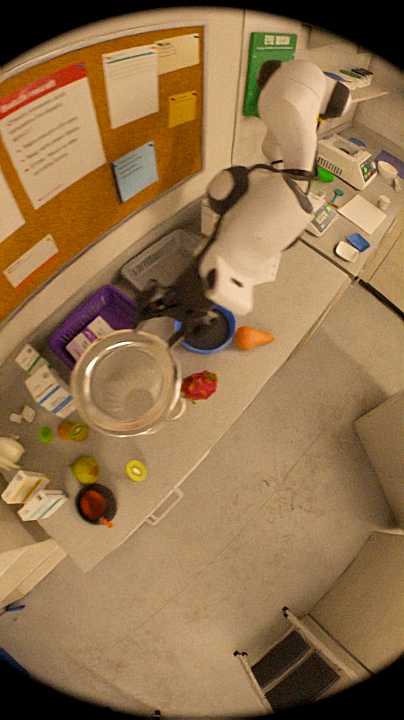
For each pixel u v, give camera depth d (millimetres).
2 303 686
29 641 1198
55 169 547
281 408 1820
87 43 329
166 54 472
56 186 585
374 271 1915
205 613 1371
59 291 858
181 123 711
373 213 1199
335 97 435
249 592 1422
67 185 608
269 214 362
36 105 385
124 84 484
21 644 1176
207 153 916
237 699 1088
